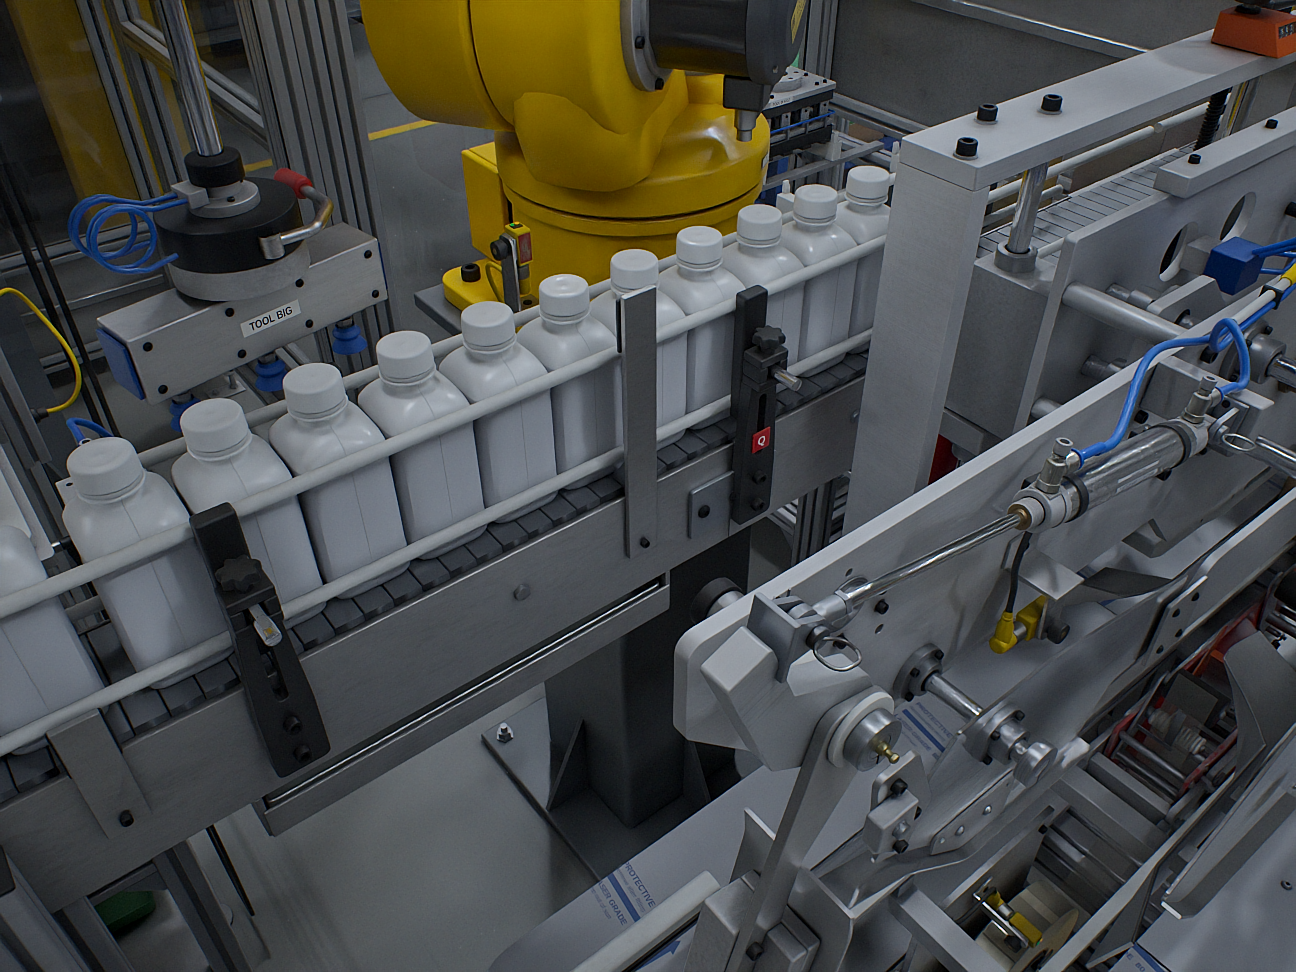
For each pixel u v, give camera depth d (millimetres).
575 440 898
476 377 820
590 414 892
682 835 1021
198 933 1297
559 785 1877
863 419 1039
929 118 2288
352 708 848
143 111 2460
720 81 1196
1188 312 917
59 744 681
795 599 499
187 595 727
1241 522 1379
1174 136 1882
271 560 758
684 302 926
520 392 811
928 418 967
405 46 989
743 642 479
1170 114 1546
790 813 573
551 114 1006
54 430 2430
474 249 3687
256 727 792
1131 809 1148
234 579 681
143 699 752
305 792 858
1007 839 1431
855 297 1066
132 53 2354
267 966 1701
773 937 630
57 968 731
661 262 975
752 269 960
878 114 2367
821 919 630
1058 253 1291
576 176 1075
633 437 889
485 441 841
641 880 985
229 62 5314
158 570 703
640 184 1121
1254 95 1128
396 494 831
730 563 1628
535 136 1036
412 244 3718
